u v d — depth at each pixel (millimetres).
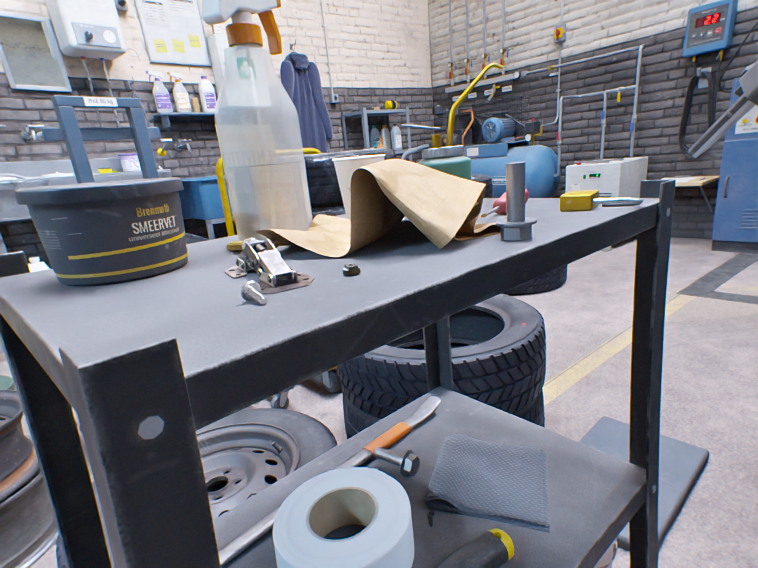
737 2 3338
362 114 4292
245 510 666
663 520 1164
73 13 2920
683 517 1210
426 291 320
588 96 4112
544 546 568
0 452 1257
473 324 1761
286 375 256
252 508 668
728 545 1135
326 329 269
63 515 542
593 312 2510
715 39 3392
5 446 1272
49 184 2727
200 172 3744
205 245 559
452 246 433
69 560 524
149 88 3451
